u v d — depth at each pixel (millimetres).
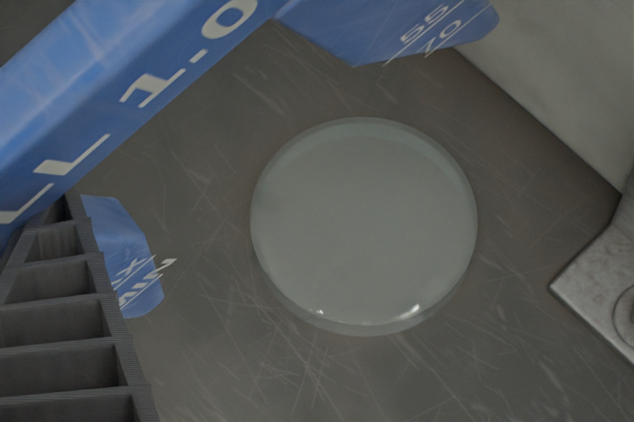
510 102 434
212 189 429
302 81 438
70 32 145
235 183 429
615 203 423
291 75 439
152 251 424
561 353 411
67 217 175
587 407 406
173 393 411
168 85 160
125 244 210
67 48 145
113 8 144
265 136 433
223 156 432
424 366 411
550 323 413
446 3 210
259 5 156
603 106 381
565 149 429
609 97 376
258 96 437
